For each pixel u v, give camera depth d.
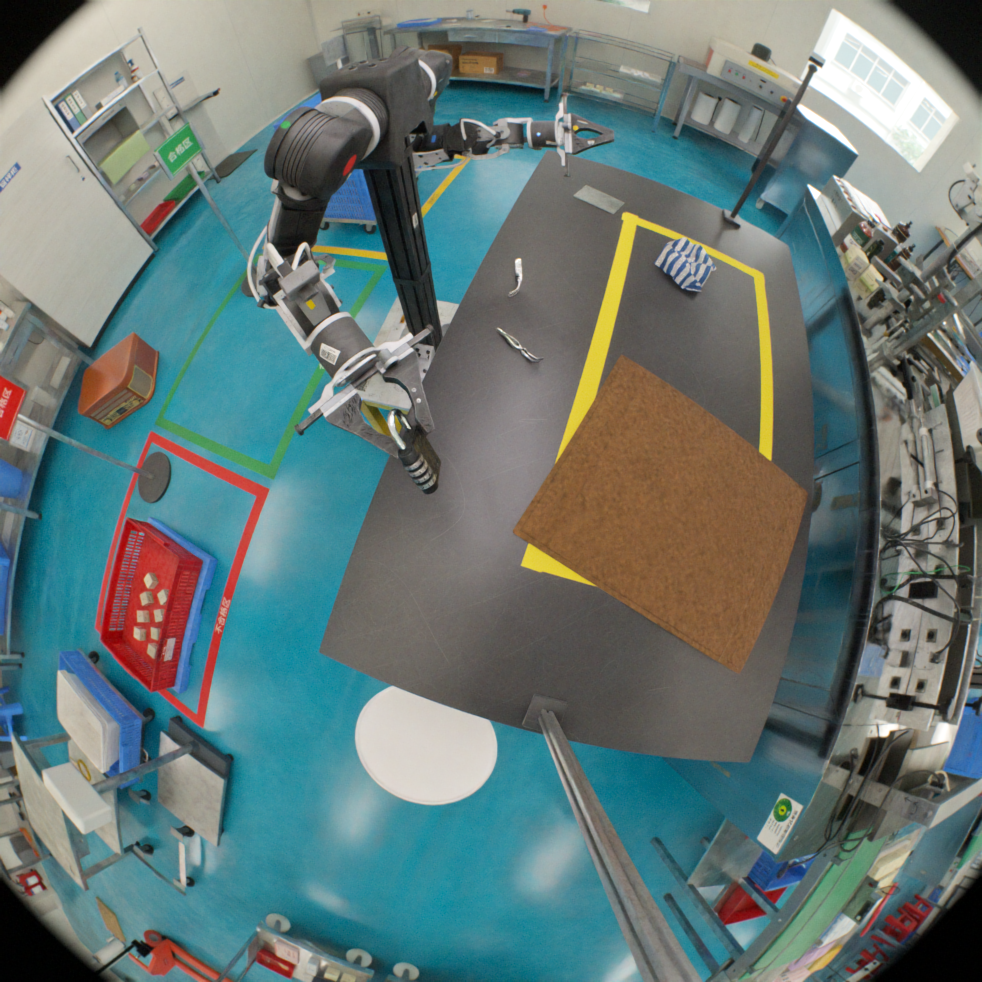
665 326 0.743
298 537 1.363
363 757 0.657
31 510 1.356
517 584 0.616
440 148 0.551
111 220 1.276
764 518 0.637
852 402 0.684
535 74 2.192
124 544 1.149
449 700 0.568
